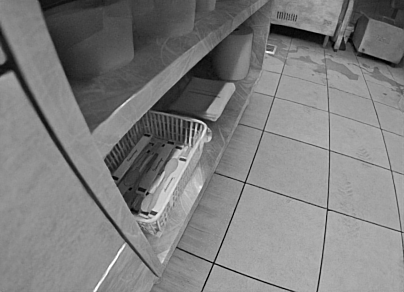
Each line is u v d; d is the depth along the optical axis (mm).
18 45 83
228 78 891
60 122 123
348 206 700
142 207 464
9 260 105
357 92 1237
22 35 83
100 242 198
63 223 146
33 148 109
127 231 245
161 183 499
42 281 134
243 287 541
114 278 243
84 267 182
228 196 741
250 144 909
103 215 193
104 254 210
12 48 81
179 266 582
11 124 93
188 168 506
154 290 535
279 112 1062
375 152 879
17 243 110
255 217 686
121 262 250
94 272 199
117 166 567
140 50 279
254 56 944
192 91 807
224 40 776
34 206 118
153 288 539
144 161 544
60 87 115
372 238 612
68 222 151
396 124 1028
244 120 1016
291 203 718
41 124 110
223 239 639
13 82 87
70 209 150
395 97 1231
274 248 615
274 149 890
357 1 1771
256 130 969
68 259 159
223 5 487
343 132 969
